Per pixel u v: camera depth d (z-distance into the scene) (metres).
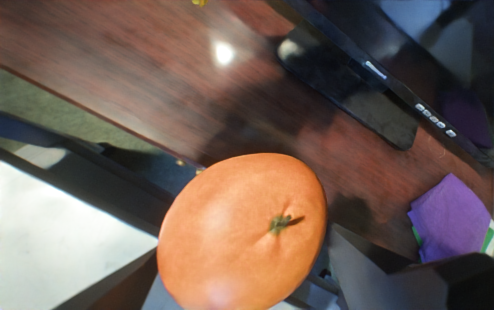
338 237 0.098
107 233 0.219
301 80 0.353
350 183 0.339
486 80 0.290
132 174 0.495
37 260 0.192
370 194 0.352
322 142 0.336
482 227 0.417
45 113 0.585
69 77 0.212
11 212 0.193
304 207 0.089
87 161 0.457
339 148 0.349
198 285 0.066
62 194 0.212
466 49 0.266
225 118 0.274
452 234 0.386
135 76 0.240
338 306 0.603
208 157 0.252
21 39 0.204
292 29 0.377
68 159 0.444
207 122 0.262
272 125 0.303
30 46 0.205
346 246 0.091
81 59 0.221
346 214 0.319
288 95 0.332
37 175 0.212
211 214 0.071
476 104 0.331
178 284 0.066
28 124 0.375
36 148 0.426
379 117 0.398
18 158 0.228
